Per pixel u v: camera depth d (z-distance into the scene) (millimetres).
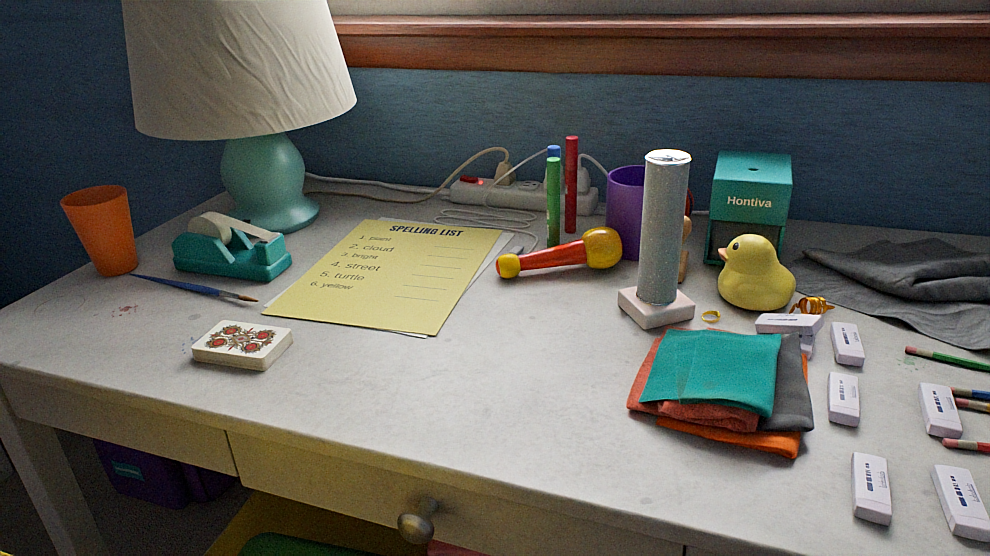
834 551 465
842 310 733
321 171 1214
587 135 1009
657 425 585
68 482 889
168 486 1438
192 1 778
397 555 841
